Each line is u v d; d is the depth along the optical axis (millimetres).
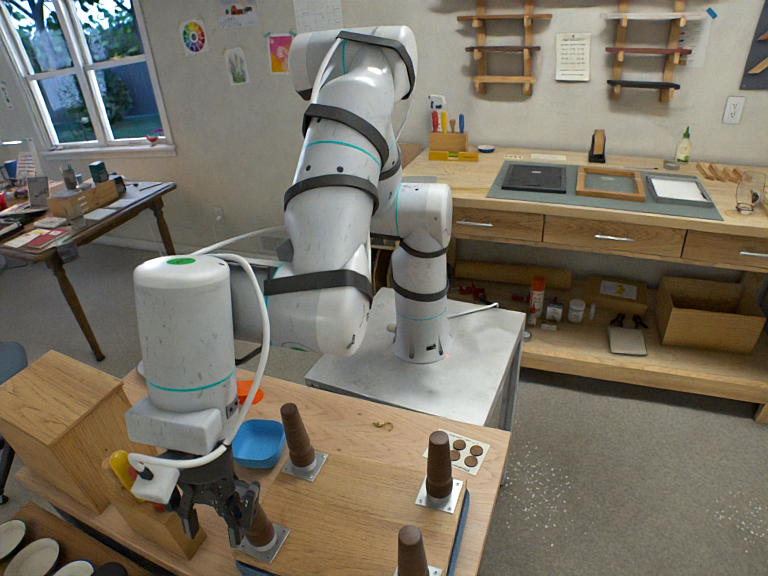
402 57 602
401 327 1120
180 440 435
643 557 1335
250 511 517
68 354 2543
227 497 520
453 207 1773
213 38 2527
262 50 2462
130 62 2870
